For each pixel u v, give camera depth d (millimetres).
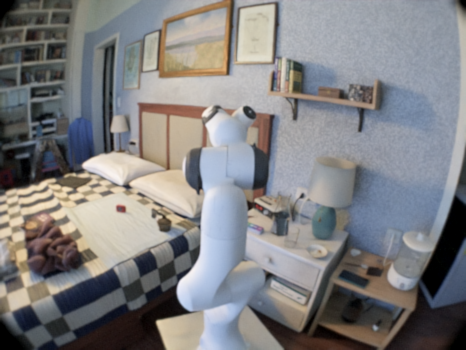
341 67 1143
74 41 2953
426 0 716
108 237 1107
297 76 1234
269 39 1357
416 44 843
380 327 1019
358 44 1048
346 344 1082
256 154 597
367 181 1184
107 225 1212
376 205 1169
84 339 770
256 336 790
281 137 1474
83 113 3493
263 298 1301
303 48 1250
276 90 1269
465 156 2473
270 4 1278
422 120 927
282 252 1138
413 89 923
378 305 1212
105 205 1429
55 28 3023
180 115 1976
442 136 869
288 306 1192
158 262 1069
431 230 960
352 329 1047
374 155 1134
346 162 1204
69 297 701
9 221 1020
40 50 2884
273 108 1469
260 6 1330
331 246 1156
